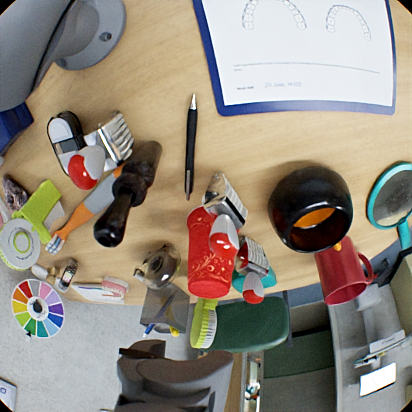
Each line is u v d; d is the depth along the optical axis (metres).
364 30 0.115
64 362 0.552
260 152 0.244
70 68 0.167
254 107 0.205
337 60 0.152
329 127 0.210
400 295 1.456
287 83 0.181
